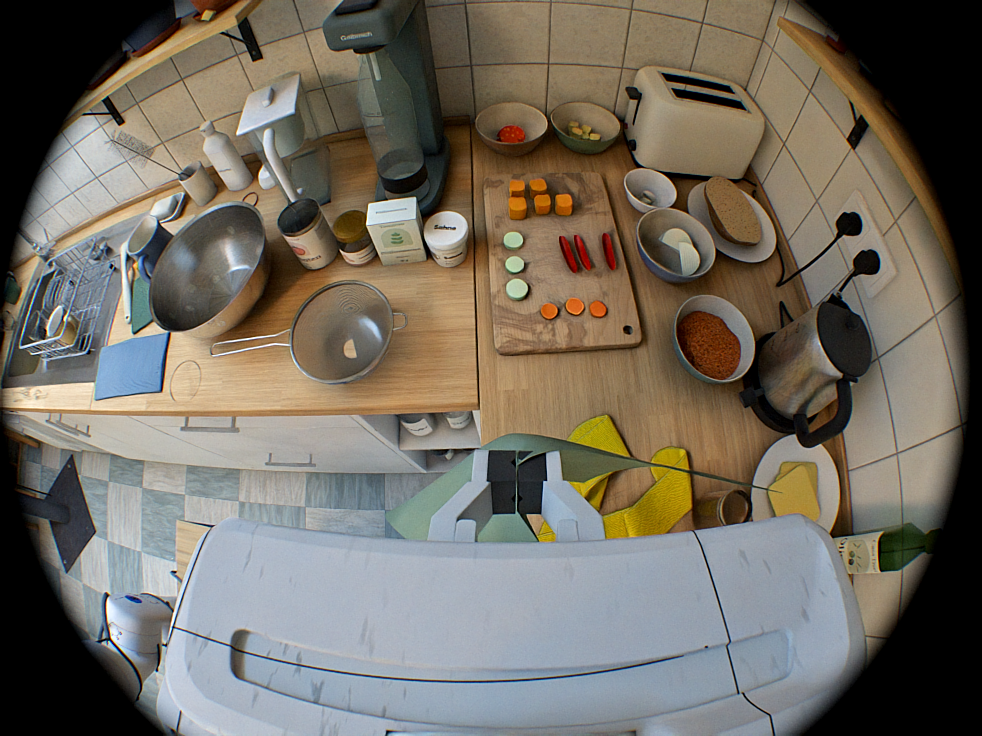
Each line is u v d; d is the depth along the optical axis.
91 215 0.867
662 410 0.612
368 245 0.741
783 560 0.094
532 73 0.731
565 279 0.676
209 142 0.685
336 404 0.640
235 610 0.091
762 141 0.697
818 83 0.451
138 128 0.664
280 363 0.669
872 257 0.429
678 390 0.622
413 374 0.651
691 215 0.718
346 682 0.080
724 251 0.689
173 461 1.381
